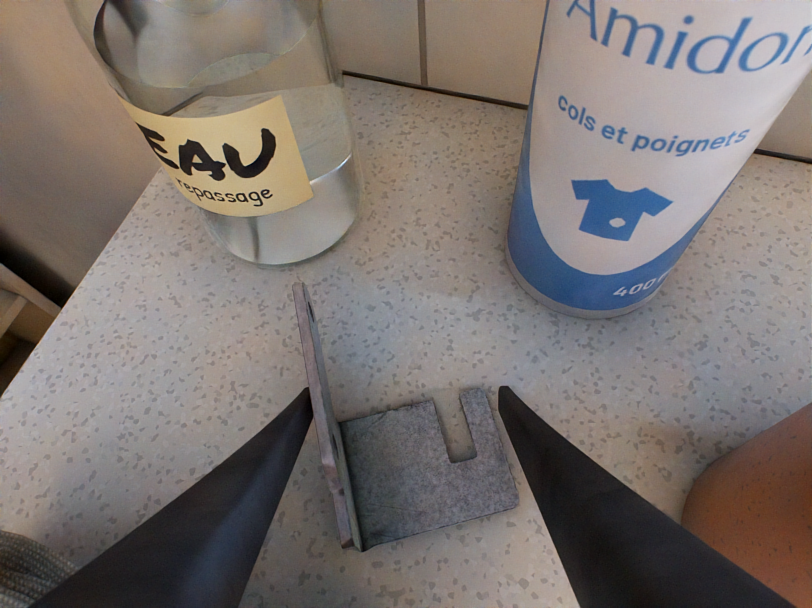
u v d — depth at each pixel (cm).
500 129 26.2
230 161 17.3
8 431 20.8
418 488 18.5
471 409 19.6
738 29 10.5
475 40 24.5
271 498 13.1
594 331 21.1
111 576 8.5
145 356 21.9
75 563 18.5
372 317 22.0
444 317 21.8
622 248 17.1
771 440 13.8
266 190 18.7
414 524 18.0
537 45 23.7
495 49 24.6
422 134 26.4
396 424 19.5
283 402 20.6
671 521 10.0
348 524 16.7
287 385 20.9
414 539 18.2
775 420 19.2
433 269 22.9
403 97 27.6
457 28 24.3
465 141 26.0
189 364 21.6
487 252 23.1
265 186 18.5
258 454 13.2
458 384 20.5
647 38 11.3
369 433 19.5
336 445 18.0
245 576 10.9
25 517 19.3
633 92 12.4
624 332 21.0
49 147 48.7
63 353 22.2
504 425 18.3
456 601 17.3
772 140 23.9
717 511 15.3
